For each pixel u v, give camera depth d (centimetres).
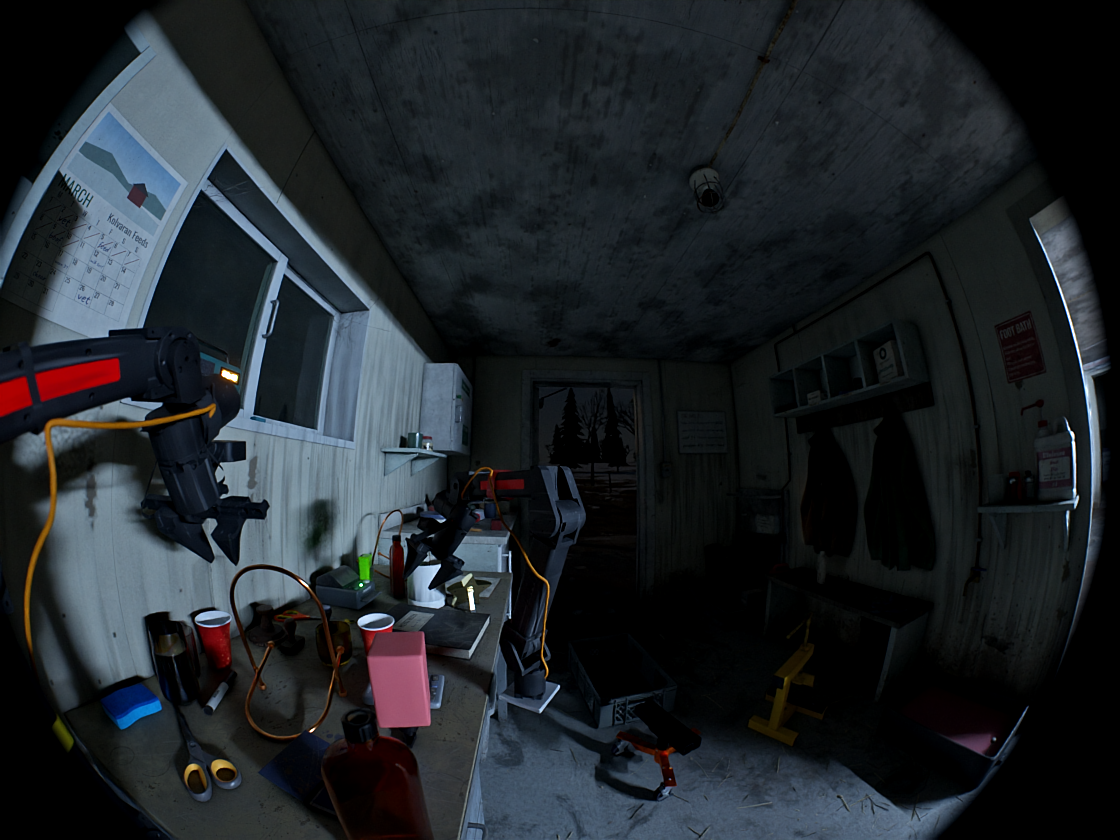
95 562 22.0
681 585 254.8
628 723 110.8
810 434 184.6
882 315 120.7
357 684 47.6
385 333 144.8
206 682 32.6
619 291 177.2
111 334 13.4
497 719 117.3
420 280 164.9
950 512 80.4
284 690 39.7
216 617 43.5
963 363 75.1
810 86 47.0
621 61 55.9
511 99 69.5
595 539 549.0
